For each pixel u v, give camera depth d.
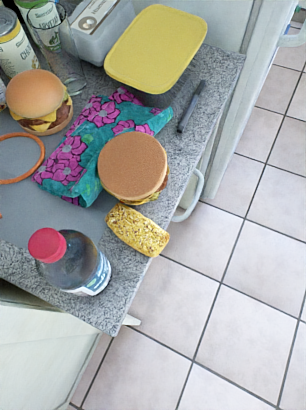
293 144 1.572
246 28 0.636
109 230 0.485
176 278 1.329
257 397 1.150
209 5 0.616
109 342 1.243
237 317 1.257
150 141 0.444
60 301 0.446
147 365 1.204
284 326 1.237
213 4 0.610
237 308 1.270
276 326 1.238
